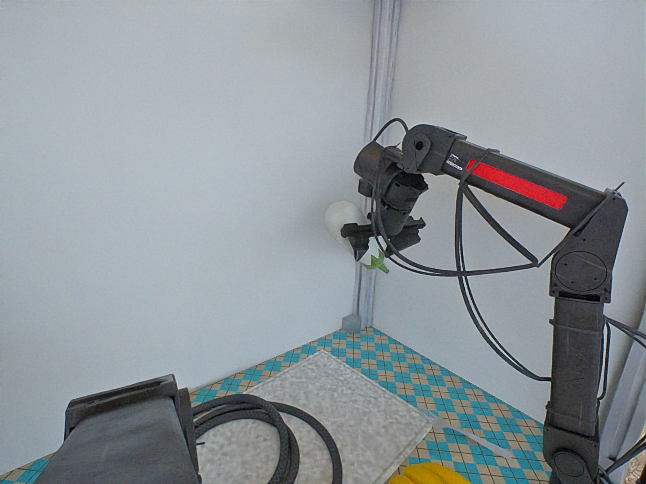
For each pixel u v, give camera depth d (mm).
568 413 444
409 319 848
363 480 514
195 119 558
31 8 407
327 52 692
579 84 524
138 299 567
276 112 650
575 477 441
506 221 636
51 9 418
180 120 543
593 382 421
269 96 633
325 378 731
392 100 790
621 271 519
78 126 462
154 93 511
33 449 520
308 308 834
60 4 422
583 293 395
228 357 714
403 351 846
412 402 680
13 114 418
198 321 649
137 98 498
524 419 650
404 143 502
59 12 423
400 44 752
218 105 576
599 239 376
